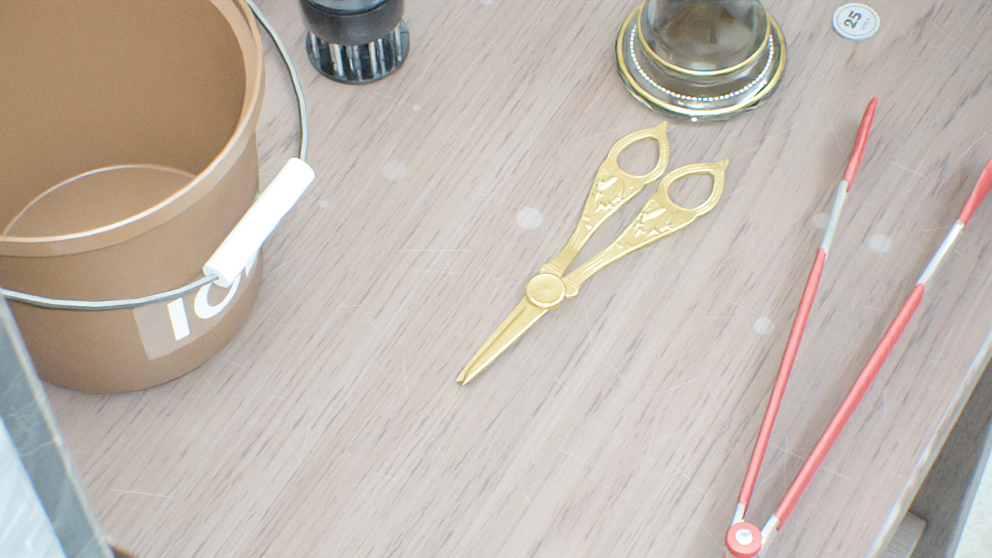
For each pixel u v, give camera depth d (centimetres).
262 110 108.5
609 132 107.2
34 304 91.1
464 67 109.7
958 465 143.2
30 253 85.6
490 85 109.0
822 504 95.3
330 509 95.8
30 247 85.2
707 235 103.5
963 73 108.6
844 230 103.5
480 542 94.7
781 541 94.4
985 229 103.3
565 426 97.9
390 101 108.6
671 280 102.1
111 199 105.1
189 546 95.0
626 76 108.1
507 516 95.4
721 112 106.7
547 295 100.9
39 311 91.7
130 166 106.2
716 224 103.9
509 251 103.3
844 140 106.5
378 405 98.7
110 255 87.8
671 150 106.4
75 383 98.3
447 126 107.6
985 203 104.1
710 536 94.6
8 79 99.3
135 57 100.0
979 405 136.2
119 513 96.0
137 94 102.1
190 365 99.0
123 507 96.2
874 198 104.5
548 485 96.2
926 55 109.3
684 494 95.8
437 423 98.1
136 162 106.1
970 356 99.4
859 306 101.1
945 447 142.3
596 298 101.7
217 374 99.9
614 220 104.2
